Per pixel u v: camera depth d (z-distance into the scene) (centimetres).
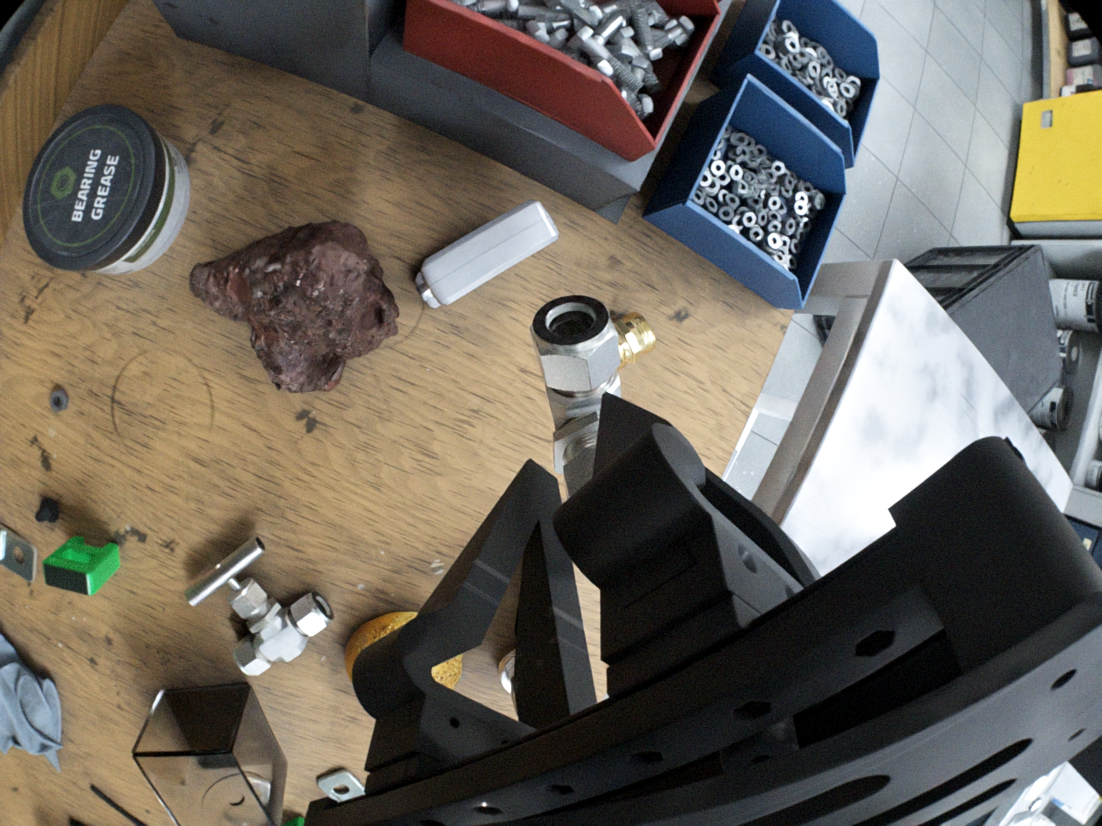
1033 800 80.8
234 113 28.1
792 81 29.7
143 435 30.2
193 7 20.9
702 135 31.5
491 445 35.8
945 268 128.7
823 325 139.5
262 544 32.2
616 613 7.4
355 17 19.5
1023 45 151.6
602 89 21.3
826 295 45.3
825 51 34.7
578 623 13.7
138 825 33.2
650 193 35.3
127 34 24.4
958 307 102.3
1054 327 115.2
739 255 33.1
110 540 30.5
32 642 29.4
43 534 28.9
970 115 146.7
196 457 31.3
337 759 37.0
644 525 7.5
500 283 34.1
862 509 41.5
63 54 20.8
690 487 7.3
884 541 5.3
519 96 25.0
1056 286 144.9
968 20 141.2
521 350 35.2
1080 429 143.6
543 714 12.4
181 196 26.8
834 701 6.7
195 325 30.0
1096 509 104.6
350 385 33.0
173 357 30.0
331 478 33.7
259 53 26.1
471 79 24.9
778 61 34.1
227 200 29.1
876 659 5.0
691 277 37.0
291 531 33.6
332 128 29.9
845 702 6.4
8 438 27.2
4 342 26.1
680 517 7.3
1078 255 131.4
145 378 29.7
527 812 7.5
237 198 29.3
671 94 25.4
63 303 27.1
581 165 28.0
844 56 34.7
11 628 28.8
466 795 7.3
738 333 38.5
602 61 23.5
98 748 32.0
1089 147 114.9
